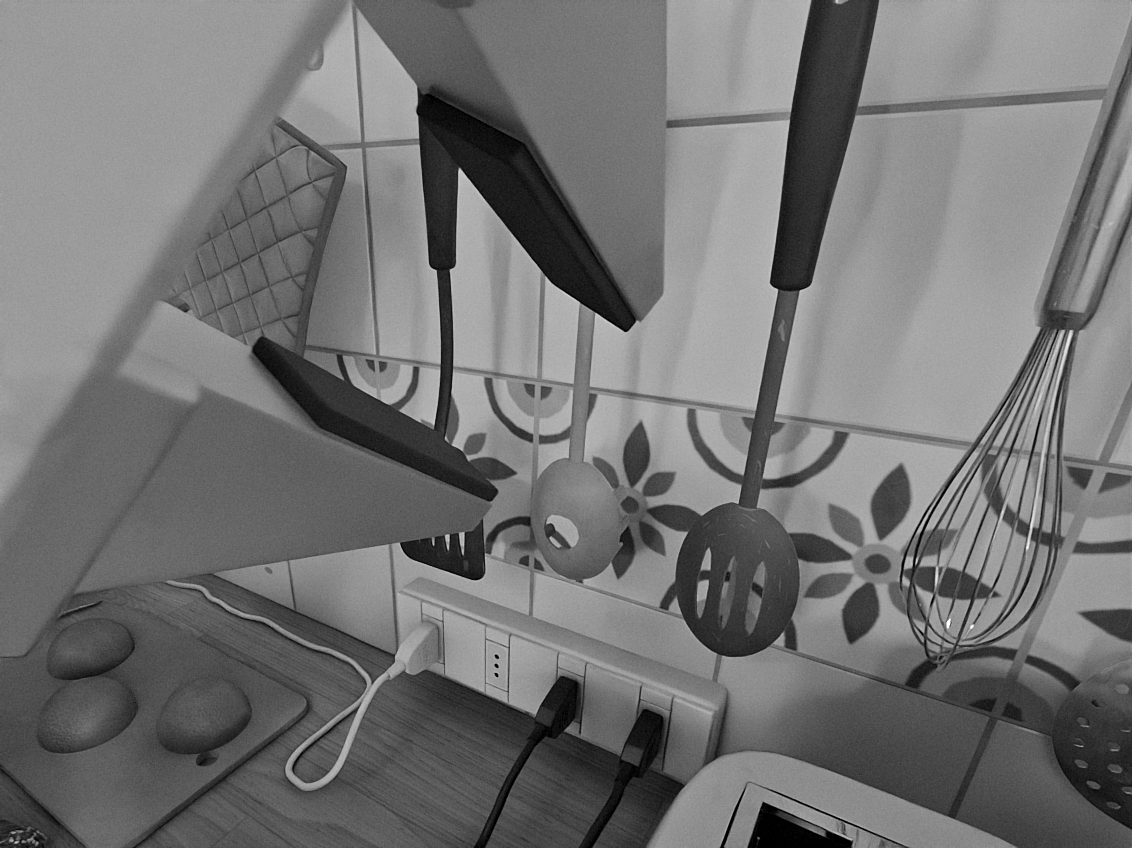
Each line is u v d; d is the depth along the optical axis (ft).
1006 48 0.894
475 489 0.261
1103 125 0.736
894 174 1.008
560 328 1.409
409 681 2.038
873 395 1.128
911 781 1.331
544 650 1.630
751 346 1.209
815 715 1.397
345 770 1.713
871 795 0.873
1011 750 1.206
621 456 1.430
